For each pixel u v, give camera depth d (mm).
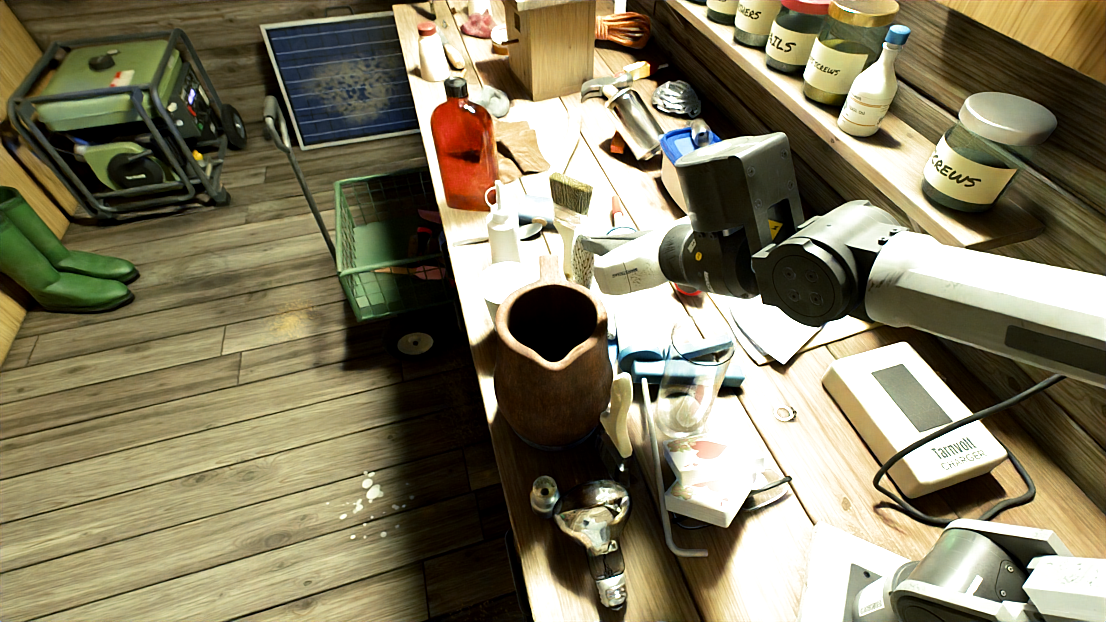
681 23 1161
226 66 2548
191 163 2097
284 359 1778
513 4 969
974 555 374
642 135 928
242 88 2635
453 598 1308
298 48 2396
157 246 2140
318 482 1500
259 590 1317
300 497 1471
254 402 1669
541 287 539
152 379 1723
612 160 983
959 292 269
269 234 2192
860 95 634
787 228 379
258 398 1679
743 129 1041
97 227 2214
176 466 1529
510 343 481
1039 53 530
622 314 681
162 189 2186
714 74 1107
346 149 2607
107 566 1352
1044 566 328
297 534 1407
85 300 1847
